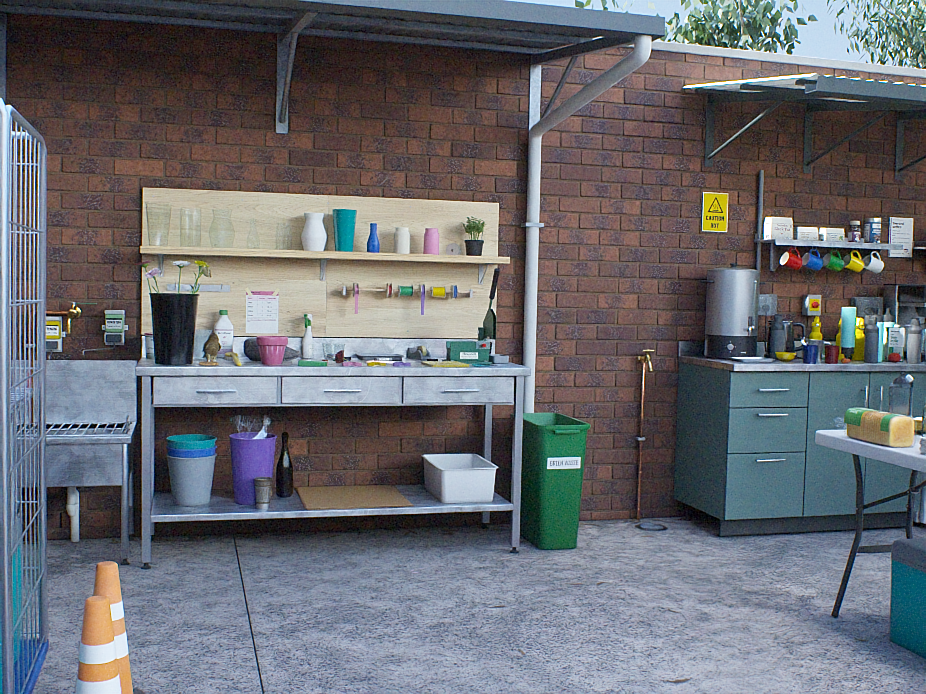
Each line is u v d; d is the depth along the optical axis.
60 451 4.473
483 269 5.427
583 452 5.028
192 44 5.000
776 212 5.887
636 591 4.371
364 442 5.339
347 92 5.205
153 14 4.928
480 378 4.863
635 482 5.756
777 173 5.873
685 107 5.698
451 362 4.953
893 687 3.327
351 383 4.704
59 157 4.869
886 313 5.782
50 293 4.893
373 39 5.130
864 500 5.477
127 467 4.554
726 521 5.354
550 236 5.538
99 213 4.930
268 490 4.700
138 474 5.059
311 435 5.266
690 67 5.692
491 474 4.964
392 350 5.333
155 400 4.482
